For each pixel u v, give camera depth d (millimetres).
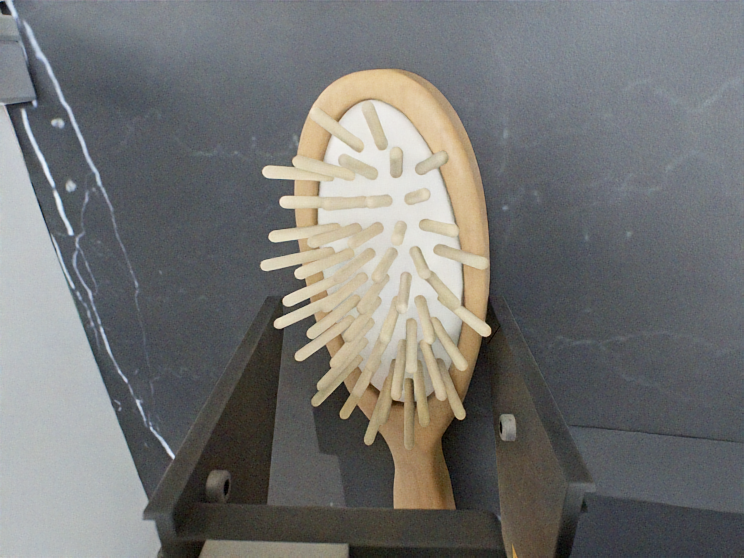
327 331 141
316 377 185
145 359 211
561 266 141
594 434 159
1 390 181
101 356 219
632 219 130
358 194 129
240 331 188
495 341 134
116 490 234
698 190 122
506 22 120
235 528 77
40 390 196
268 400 131
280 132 150
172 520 74
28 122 178
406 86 116
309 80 141
